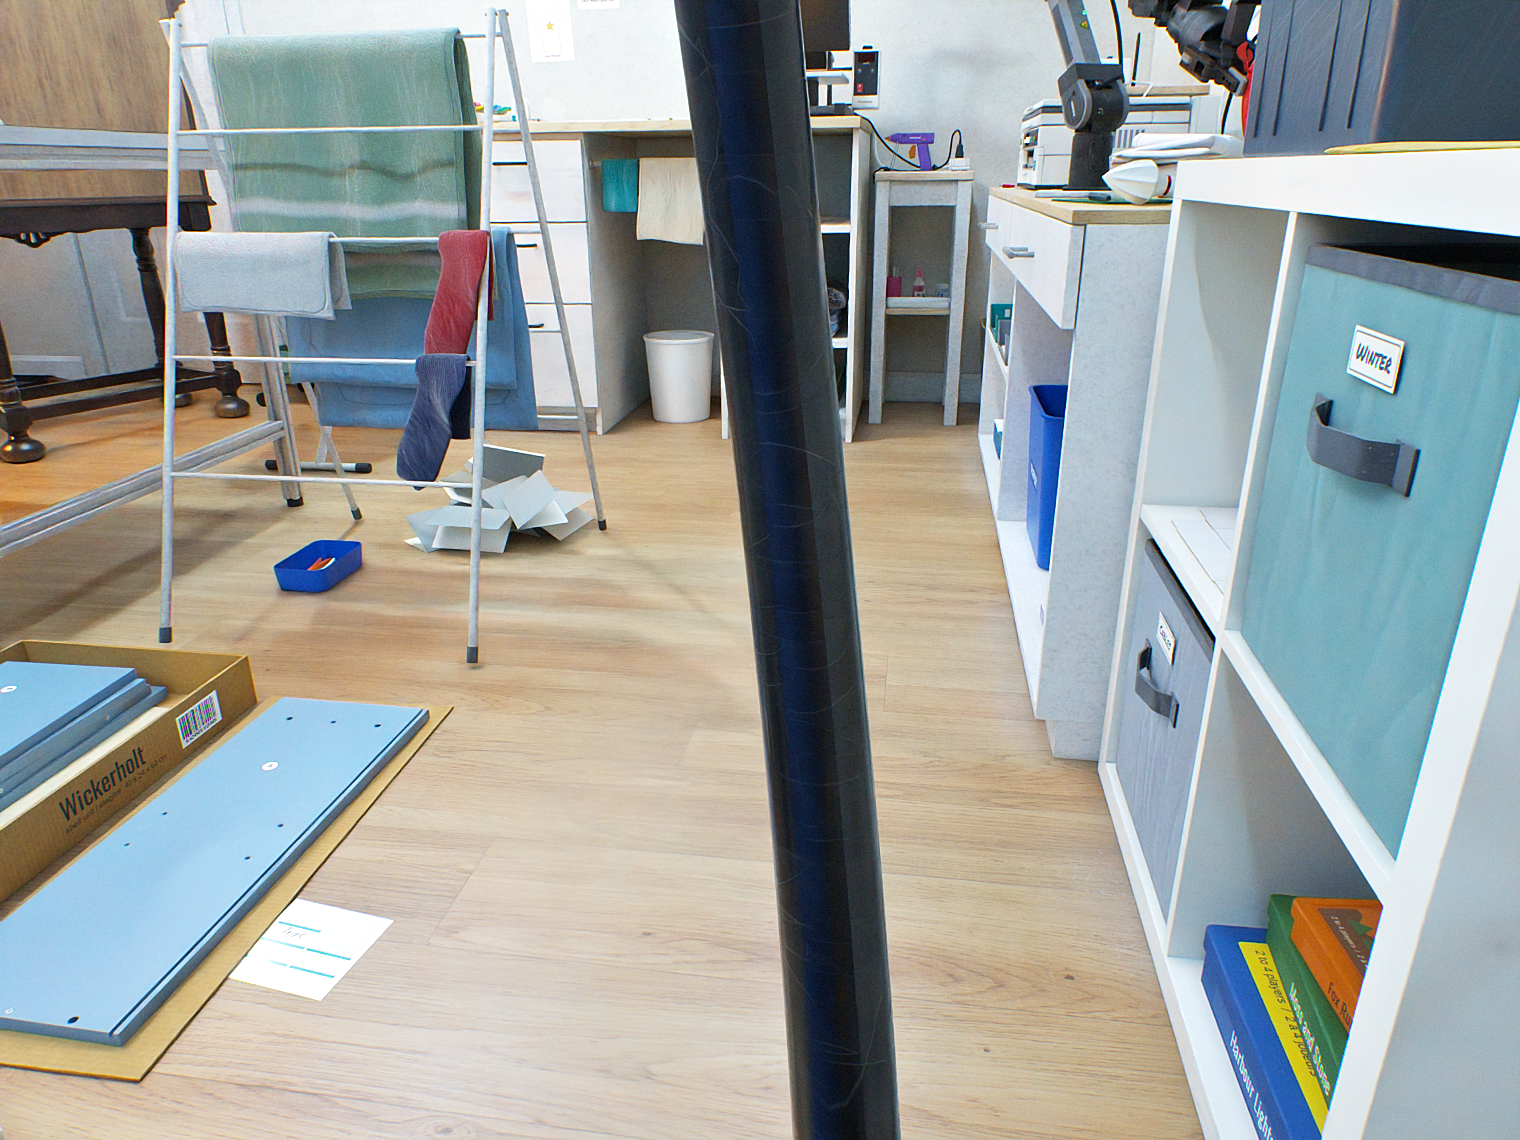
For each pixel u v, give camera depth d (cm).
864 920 16.2
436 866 119.8
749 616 186.3
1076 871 117.8
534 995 100.8
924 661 168.6
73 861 120.7
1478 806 49.1
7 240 391.8
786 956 16.6
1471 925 51.5
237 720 152.4
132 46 295.6
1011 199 194.1
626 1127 86.8
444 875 118.2
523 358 197.5
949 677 163.2
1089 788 133.6
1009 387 202.4
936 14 315.4
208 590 200.5
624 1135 86.0
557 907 112.9
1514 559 45.5
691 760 140.8
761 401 15.6
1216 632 88.8
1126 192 124.2
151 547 224.2
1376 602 60.2
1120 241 115.4
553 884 116.5
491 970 104.0
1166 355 113.1
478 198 176.7
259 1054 94.3
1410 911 53.1
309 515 244.3
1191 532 109.1
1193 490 118.0
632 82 336.3
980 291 343.0
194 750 144.2
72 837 123.7
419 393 167.4
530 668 167.5
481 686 161.8
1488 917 51.2
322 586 198.3
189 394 361.9
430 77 165.9
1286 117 92.0
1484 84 71.8
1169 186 124.3
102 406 309.3
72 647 159.4
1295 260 75.7
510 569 209.6
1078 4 164.4
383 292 185.2
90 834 126.3
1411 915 53.0
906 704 155.0
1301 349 73.9
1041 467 179.9
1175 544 106.6
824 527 15.9
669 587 199.7
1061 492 126.8
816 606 16.0
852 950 16.1
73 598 197.4
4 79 270.8
